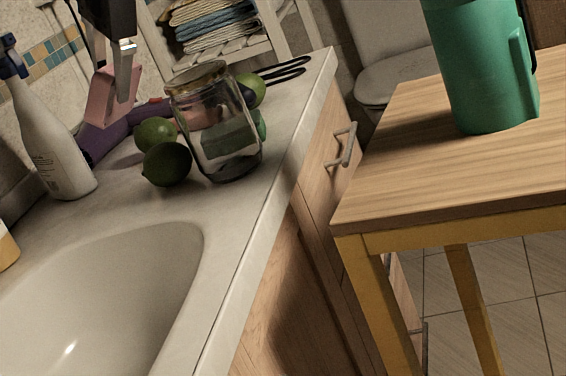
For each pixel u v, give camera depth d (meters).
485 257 1.987
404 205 0.647
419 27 2.462
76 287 0.891
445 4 0.660
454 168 0.674
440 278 1.981
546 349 1.580
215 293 0.631
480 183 0.629
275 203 0.790
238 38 1.678
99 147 1.157
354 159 1.321
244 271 0.662
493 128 0.709
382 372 1.137
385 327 0.718
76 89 1.331
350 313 1.040
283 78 1.193
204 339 0.570
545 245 1.927
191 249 0.833
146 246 0.864
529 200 0.586
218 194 0.845
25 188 1.101
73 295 0.891
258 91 1.092
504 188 0.605
